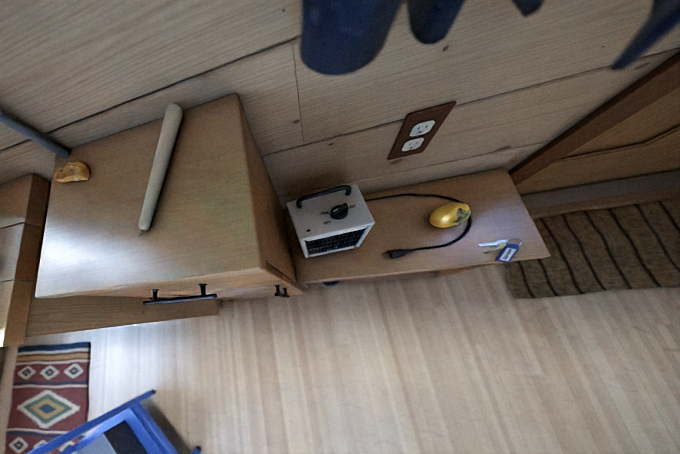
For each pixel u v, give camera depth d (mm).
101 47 229
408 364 843
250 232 232
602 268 752
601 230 773
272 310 1032
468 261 490
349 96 307
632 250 742
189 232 253
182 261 246
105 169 319
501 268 833
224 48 239
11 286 347
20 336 343
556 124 394
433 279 884
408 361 845
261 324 1031
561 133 419
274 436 910
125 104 294
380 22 146
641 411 661
